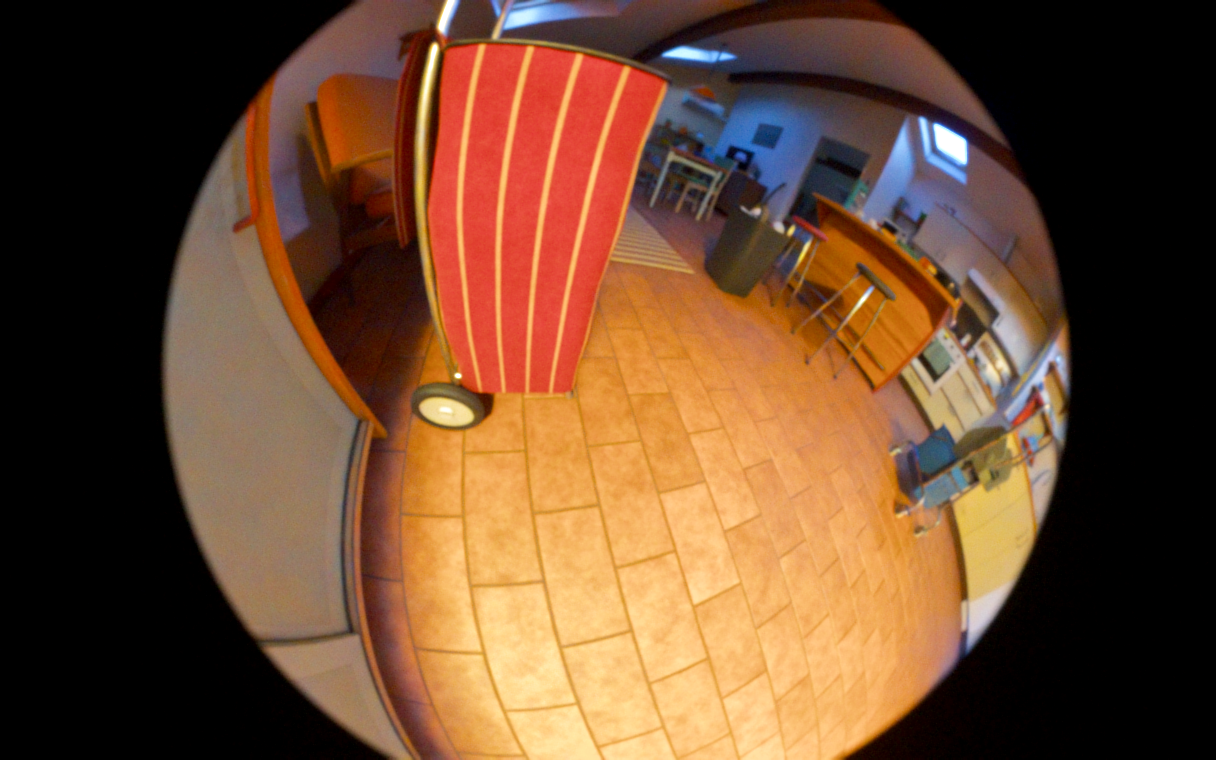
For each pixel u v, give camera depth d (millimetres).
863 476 816
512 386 515
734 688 262
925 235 1414
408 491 424
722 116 3445
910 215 1654
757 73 2126
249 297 94
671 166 4102
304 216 380
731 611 418
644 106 194
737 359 1071
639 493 587
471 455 531
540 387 536
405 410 537
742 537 559
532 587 388
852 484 769
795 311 1785
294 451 183
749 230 1203
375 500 378
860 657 242
